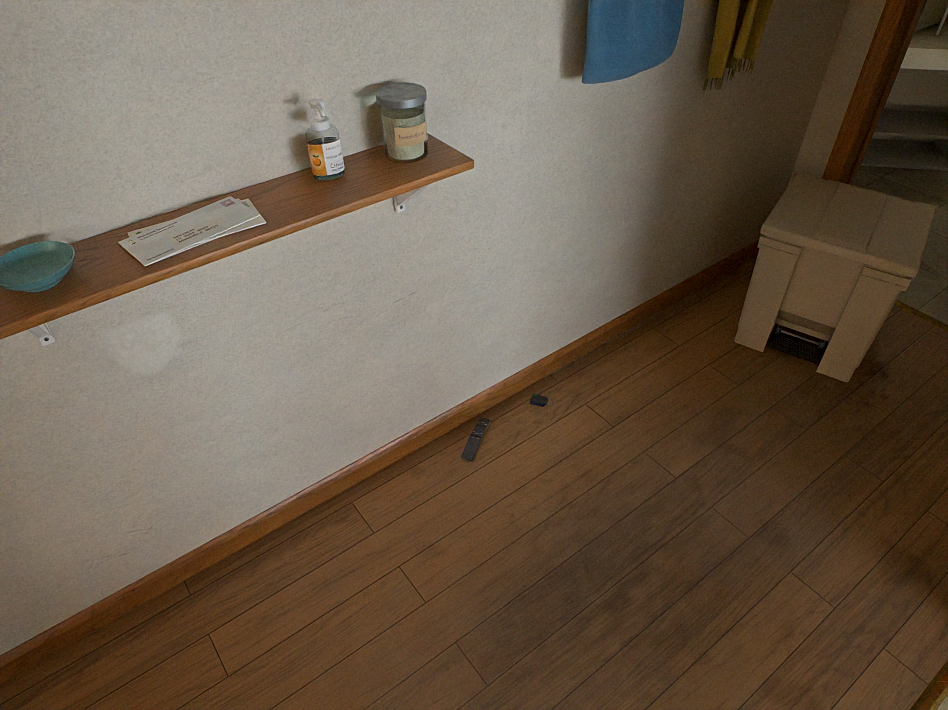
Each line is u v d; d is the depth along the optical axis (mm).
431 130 1342
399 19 1169
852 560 1614
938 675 1404
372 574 1606
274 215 1087
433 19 1209
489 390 1973
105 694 1401
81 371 1161
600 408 2008
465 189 1486
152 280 974
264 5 1020
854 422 1951
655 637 1480
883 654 1441
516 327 1895
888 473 1809
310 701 1387
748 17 1619
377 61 1187
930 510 1717
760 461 1848
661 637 1480
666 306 2367
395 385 1707
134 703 1387
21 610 1361
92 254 1008
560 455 1874
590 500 1759
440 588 1576
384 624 1512
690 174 2018
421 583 1587
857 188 2058
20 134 915
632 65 1433
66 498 1283
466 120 1383
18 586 1324
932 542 1647
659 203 2000
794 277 1974
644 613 1522
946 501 1737
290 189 1154
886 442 1892
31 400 1133
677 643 1469
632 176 1843
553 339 2049
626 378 2104
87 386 1184
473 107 1375
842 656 1440
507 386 2012
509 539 1674
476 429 1929
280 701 1388
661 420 1968
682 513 1724
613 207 1867
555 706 1374
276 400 1482
